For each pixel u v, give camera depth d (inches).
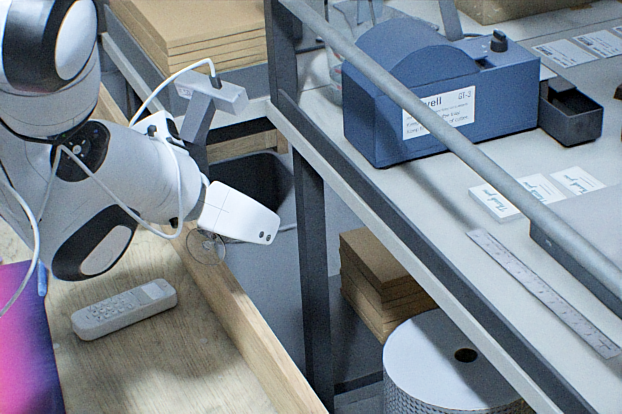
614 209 62.88
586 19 88.91
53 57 36.93
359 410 94.00
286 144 146.85
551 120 72.92
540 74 73.95
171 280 69.92
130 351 64.45
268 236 56.12
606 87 79.29
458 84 70.54
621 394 53.50
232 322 63.58
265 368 59.65
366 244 102.33
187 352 64.15
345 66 71.80
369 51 70.38
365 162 72.41
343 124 74.12
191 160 54.69
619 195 64.02
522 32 87.42
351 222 133.50
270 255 89.98
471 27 88.60
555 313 58.78
